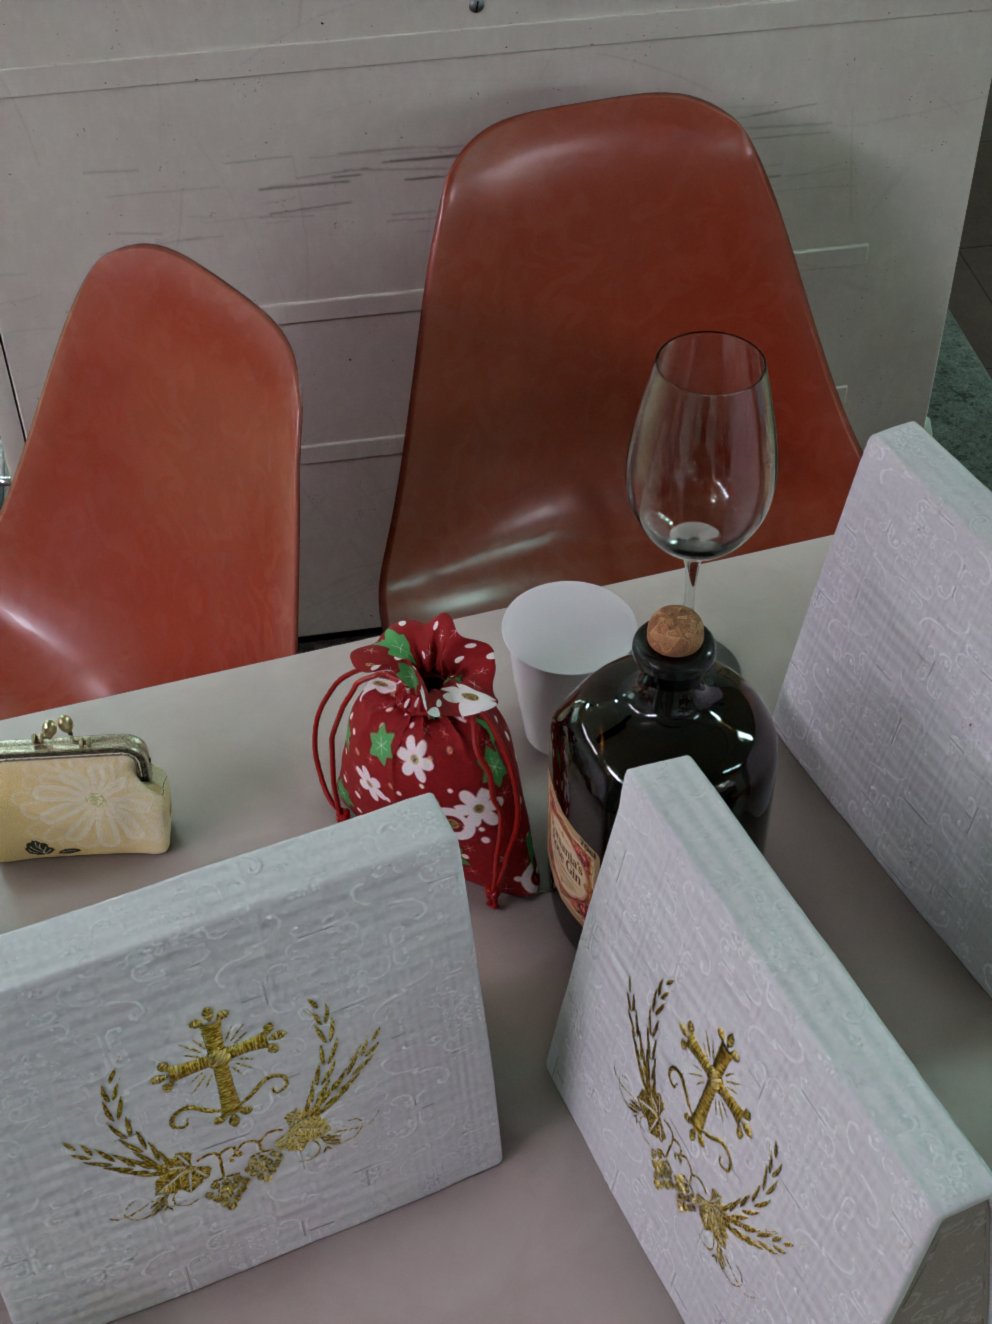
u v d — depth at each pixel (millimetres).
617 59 1501
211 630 1393
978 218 2838
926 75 1557
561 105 1521
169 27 1421
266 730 1063
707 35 1499
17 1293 774
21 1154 734
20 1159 735
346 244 1580
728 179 1478
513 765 928
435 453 1504
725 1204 747
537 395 1538
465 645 909
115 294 1333
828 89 1551
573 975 849
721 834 741
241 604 1338
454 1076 814
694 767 767
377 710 919
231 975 730
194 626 1412
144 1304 808
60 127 1463
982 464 2103
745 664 1096
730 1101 729
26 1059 710
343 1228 835
